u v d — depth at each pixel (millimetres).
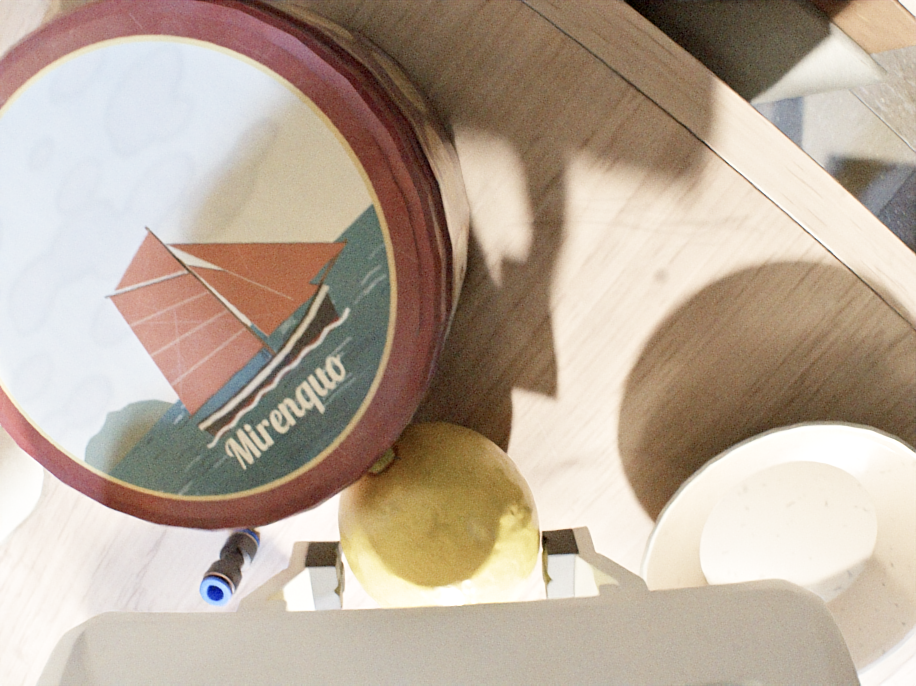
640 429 283
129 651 202
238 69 191
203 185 201
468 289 273
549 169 258
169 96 195
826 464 276
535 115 253
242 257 206
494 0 243
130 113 197
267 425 221
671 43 242
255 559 317
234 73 191
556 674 192
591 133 253
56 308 216
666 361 275
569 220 263
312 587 254
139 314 214
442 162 229
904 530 273
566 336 275
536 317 274
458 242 233
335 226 201
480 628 209
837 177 1102
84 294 214
